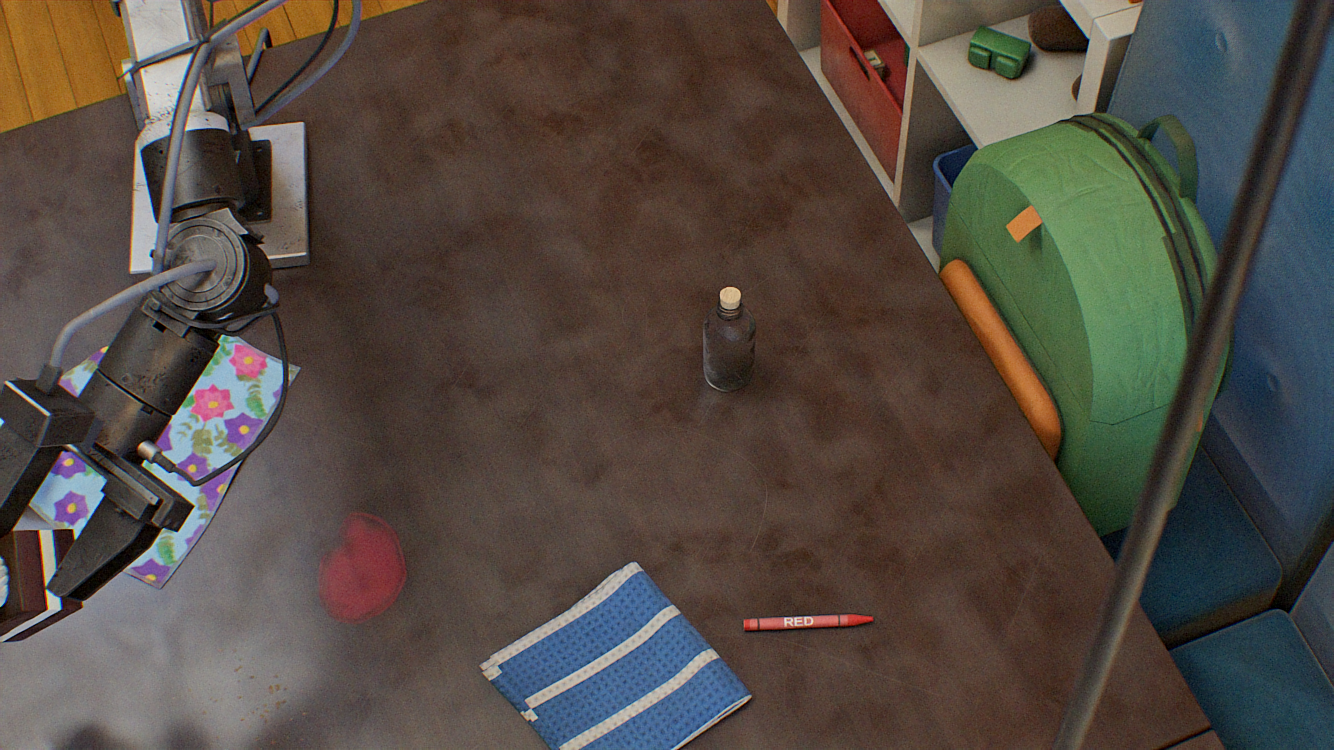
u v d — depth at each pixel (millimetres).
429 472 1578
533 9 1862
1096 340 1610
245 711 1460
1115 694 1468
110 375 1264
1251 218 228
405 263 1694
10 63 2858
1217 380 1675
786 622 1495
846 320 1660
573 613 1499
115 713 1458
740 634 1498
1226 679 1779
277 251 1681
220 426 1596
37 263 1695
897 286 1680
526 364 1636
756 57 1827
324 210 1727
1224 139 1744
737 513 1557
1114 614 303
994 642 1493
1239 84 1701
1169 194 1624
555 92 1803
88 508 1551
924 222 2646
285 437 1596
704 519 1554
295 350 1643
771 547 1540
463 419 1606
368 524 1551
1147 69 1837
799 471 1578
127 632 1496
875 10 2767
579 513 1557
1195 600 1835
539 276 1686
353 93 1803
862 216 1722
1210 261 1622
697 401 1615
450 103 1796
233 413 1605
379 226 1716
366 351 1643
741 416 1607
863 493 1567
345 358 1639
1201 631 1867
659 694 1464
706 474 1577
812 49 2822
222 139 1291
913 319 1661
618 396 1618
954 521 1553
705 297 1674
